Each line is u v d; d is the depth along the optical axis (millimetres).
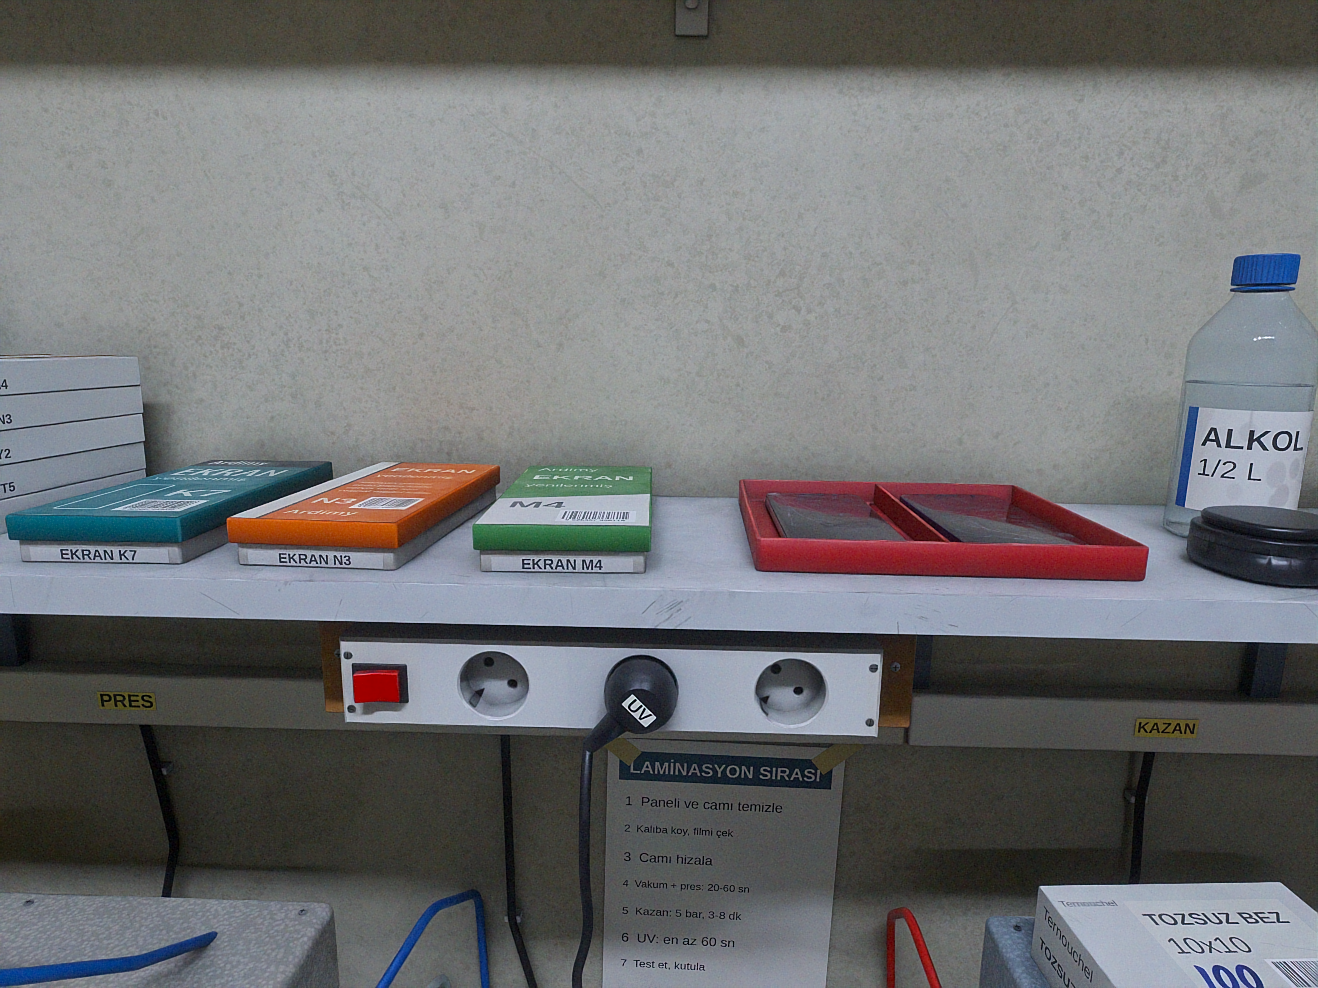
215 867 744
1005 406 637
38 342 652
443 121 609
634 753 703
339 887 743
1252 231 606
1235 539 439
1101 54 585
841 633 453
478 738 709
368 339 643
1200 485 518
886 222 613
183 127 616
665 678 421
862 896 728
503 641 436
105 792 732
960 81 592
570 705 441
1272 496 499
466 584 417
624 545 433
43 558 446
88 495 493
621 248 623
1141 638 411
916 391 637
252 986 505
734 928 735
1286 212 602
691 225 618
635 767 706
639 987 751
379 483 545
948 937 733
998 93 593
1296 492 504
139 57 607
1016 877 719
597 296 631
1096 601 408
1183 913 513
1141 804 684
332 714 671
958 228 612
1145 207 605
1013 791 703
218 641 699
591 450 655
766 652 431
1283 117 590
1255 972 465
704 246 621
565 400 648
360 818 729
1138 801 684
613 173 613
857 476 652
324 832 733
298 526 436
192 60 606
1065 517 527
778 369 637
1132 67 586
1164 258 612
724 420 647
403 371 647
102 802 734
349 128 612
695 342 635
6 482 510
